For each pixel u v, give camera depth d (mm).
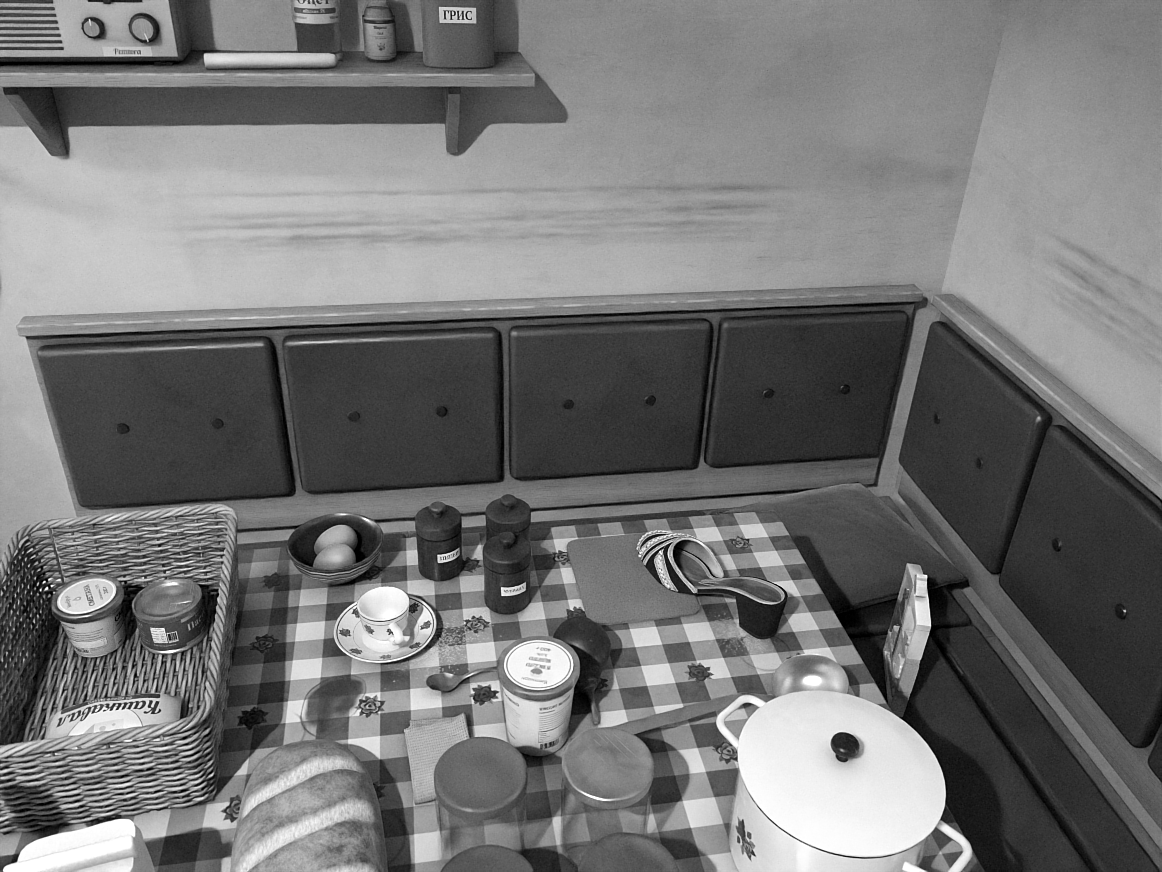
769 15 1536
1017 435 1527
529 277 1693
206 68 1303
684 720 1076
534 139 1573
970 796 1353
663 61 1545
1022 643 1600
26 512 1760
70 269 1553
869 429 1903
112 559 1169
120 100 1440
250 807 882
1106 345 1415
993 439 1591
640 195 1651
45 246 1528
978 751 1422
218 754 991
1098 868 1271
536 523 1868
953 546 1792
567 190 1625
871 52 1594
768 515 1415
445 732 1038
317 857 817
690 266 1734
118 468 1671
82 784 903
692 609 1228
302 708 1071
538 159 1590
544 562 1305
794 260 1763
